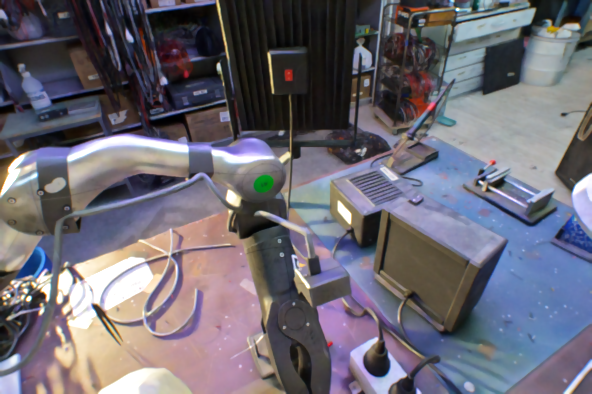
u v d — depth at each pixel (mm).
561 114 2953
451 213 525
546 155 2484
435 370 507
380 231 576
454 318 519
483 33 2979
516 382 488
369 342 507
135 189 2436
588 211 314
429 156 948
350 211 694
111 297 648
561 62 3346
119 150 333
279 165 401
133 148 340
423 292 558
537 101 3218
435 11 2274
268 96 725
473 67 3281
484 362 513
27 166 318
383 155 997
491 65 3305
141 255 730
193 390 507
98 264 719
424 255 520
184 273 686
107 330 538
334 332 567
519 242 698
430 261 515
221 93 2601
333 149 2653
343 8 595
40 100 1942
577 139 2111
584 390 477
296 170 2512
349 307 587
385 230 564
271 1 579
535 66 3444
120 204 335
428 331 557
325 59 660
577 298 589
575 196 339
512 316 569
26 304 608
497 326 557
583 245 662
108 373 534
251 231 445
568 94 3305
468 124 2930
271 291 412
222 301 628
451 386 483
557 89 3415
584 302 582
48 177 306
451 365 512
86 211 325
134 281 676
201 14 2481
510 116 3005
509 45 3330
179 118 2894
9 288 626
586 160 2037
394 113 2800
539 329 549
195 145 377
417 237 516
